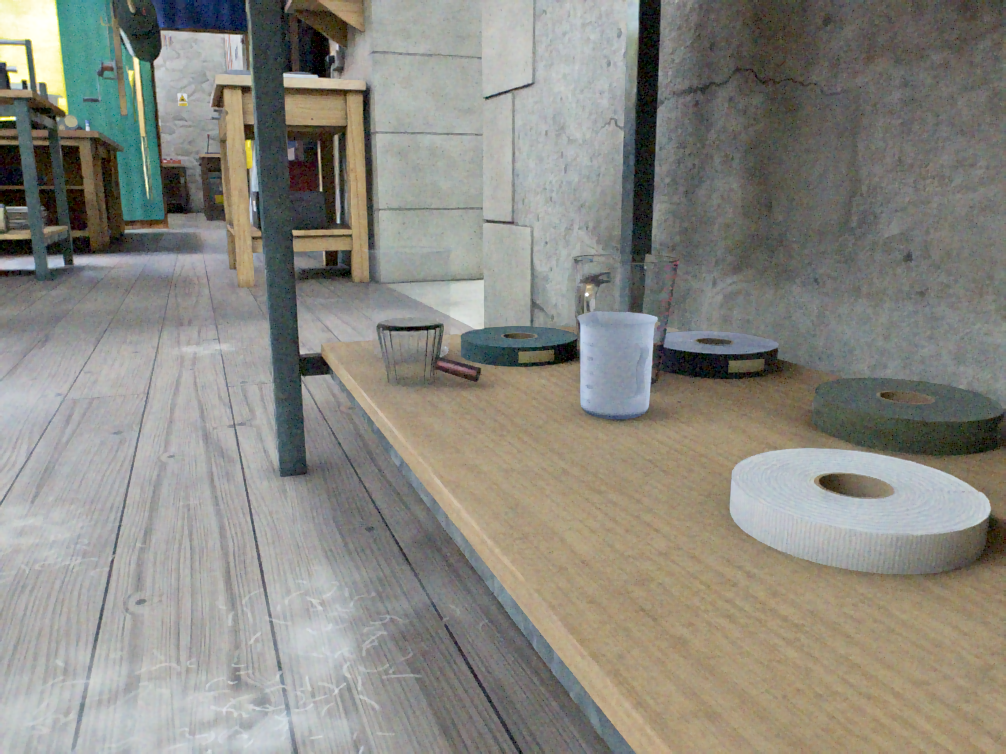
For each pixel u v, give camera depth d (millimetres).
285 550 950
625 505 568
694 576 463
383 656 734
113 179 7014
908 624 411
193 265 4529
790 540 489
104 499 1107
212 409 1560
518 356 1007
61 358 2036
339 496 1118
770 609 427
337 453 1300
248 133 3678
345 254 4453
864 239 995
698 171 1309
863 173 988
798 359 1125
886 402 725
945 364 900
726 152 1237
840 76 1009
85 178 5567
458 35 3510
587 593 444
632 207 1303
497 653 739
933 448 671
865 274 998
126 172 8518
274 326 1142
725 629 407
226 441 1362
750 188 1191
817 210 1066
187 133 14524
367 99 3579
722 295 1277
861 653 385
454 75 3541
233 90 3327
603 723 395
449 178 3633
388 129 3491
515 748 613
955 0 849
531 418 783
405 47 3442
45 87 4042
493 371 985
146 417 1506
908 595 440
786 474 557
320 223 3635
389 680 698
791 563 479
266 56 1063
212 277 3906
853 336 1025
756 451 683
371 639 762
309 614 807
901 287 948
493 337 1076
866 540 464
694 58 1293
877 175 968
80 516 1049
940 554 464
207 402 1612
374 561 922
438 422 770
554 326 1897
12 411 1548
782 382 926
